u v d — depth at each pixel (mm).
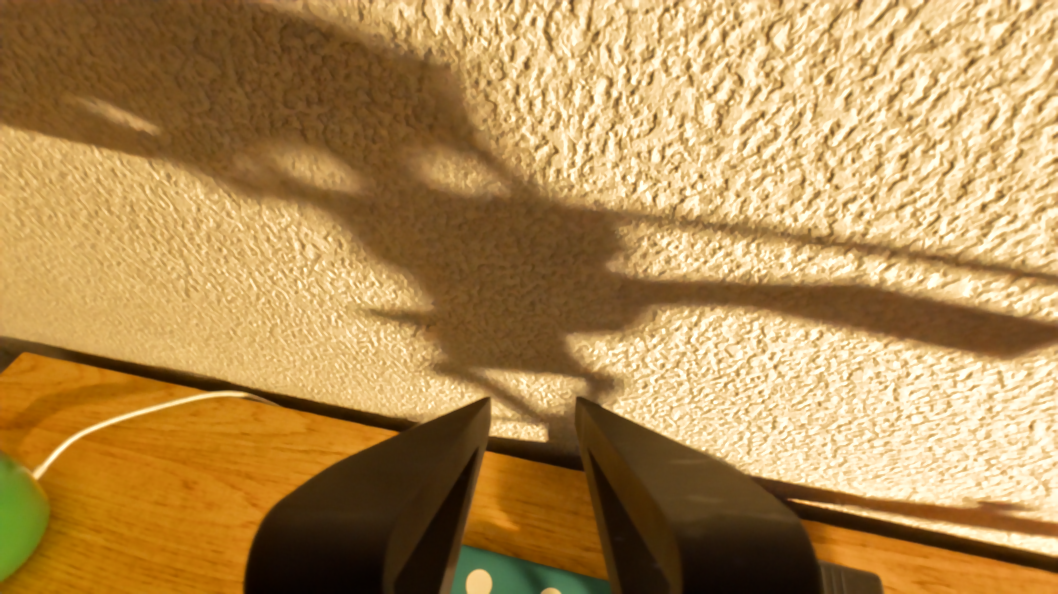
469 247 245
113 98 218
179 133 227
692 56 148
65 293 420
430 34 161
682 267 222
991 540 394
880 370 250
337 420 476
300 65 182
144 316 421
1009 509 342
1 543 367
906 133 152
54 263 375
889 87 143
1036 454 279
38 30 197
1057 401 238
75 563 402
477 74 169
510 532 406
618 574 96
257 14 170
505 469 440
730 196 186
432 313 306
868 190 171
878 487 362
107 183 273
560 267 242
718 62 148
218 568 396
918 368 242
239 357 449
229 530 414
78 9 185
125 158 251
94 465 455
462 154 199
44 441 472
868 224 182
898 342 230
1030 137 145
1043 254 175
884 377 254
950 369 237
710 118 163
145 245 320
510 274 256
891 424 289
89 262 359
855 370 255
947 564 381
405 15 158
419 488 77
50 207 308
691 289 233
